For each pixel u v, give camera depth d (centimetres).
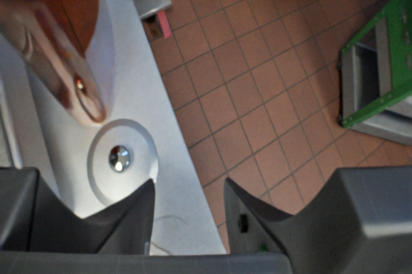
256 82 130.2
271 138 126.0
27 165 16.8
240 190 12.3
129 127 24.3
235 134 123.1
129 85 25.8
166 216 24.1
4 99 16.8
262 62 133.2
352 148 133.5
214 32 131.4
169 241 23.7
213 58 128.5
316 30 143.7
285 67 135.0
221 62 128.8
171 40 126.4
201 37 129.5
